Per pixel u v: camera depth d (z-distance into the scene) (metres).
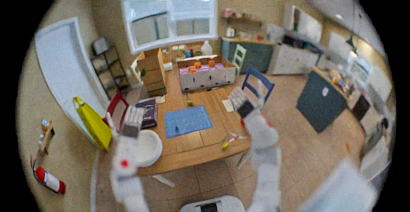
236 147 0.625
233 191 1.071
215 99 0.911
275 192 0.267
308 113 1.640
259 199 0.274
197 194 1.063
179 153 0.608
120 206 0.859
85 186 0.756
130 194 0.256
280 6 1.724
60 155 0.510
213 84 1.027
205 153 0.607
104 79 1.748
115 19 1.260
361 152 0.875
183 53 1.310
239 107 0.479
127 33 1.588
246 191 1.057
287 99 2.111
